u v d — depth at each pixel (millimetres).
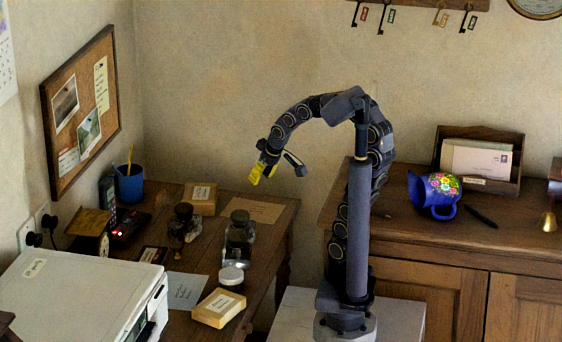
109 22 3133
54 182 2856
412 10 3081
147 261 2895
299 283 3591
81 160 2999
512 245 2854
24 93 2669
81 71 2943
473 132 3155
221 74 3323
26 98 2682
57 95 2811
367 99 2425
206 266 2899
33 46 2687
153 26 3310
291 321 2901
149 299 2546
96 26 3047
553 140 3147
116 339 2337
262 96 3321
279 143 2734
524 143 3103
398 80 3186
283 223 3095
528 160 3194
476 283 2948
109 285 2515
